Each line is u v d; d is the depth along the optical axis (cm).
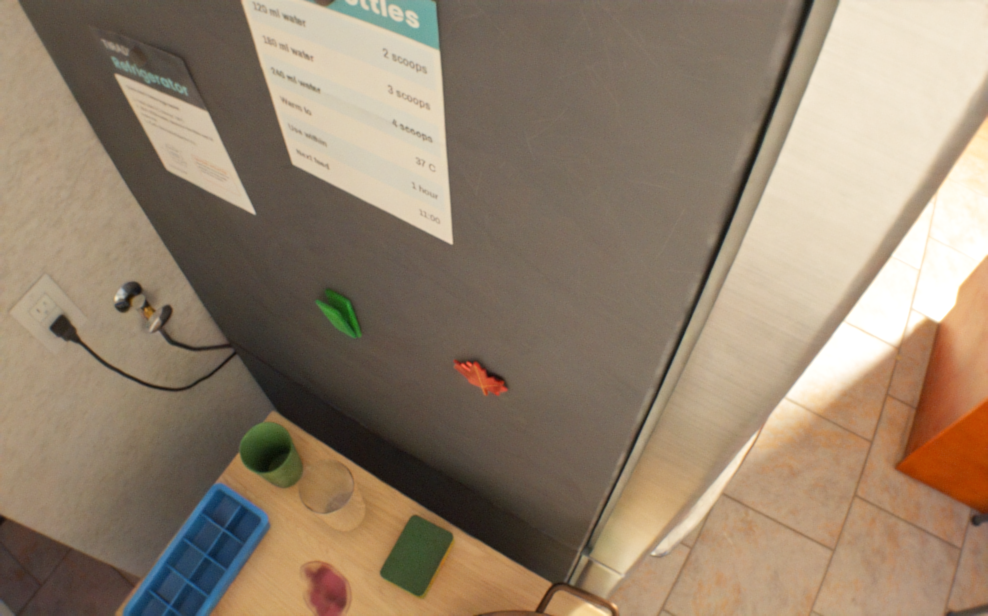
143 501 117.5
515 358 57.6
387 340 71.5
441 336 62.7
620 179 34.5
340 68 40.0
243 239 72.9
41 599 156.7
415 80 37.2
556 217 39.9
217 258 83.9
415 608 86.1
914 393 181.1
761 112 26.8
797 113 25.7
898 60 21.4
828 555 158.7
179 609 85.6
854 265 29.7
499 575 88.2
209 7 42.4
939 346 181.8
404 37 34.9
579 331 48.4
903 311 195.8
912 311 195.7
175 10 44.9
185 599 86.3
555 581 122.1
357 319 71.7
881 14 20.6
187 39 47.1
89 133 76.5
